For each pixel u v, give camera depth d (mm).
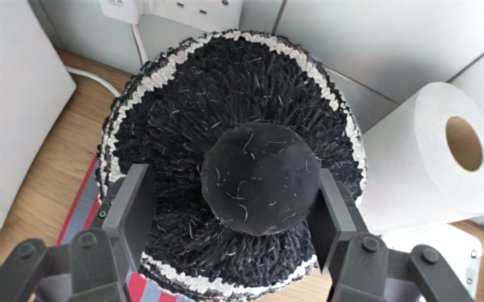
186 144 115
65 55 374
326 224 91
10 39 201
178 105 118
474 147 176
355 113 294
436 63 192
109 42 323
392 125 188
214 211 99
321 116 127
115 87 373
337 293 60
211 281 129
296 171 86
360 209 236
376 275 67
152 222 121
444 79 202
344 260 72
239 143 88
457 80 196
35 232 298
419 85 221
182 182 116
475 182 158
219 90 117
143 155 118
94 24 296
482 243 407
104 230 78
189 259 123
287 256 129
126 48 325
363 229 88
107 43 326
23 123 268
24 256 61
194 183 117
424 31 172
